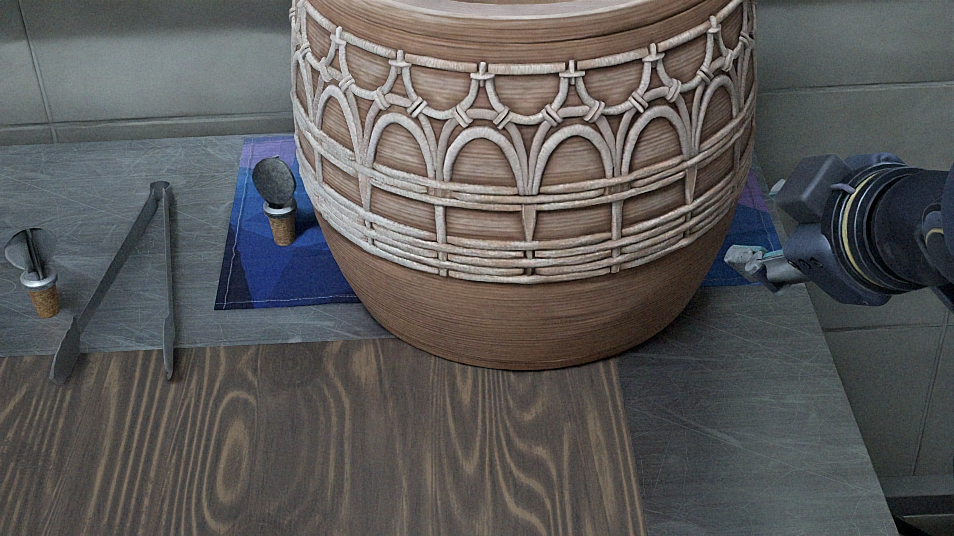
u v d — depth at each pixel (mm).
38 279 1056
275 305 1081
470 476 927
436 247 916
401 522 896
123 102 1286
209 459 947
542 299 936
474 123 861
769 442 945
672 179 906
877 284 714
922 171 682
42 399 1002
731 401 979
